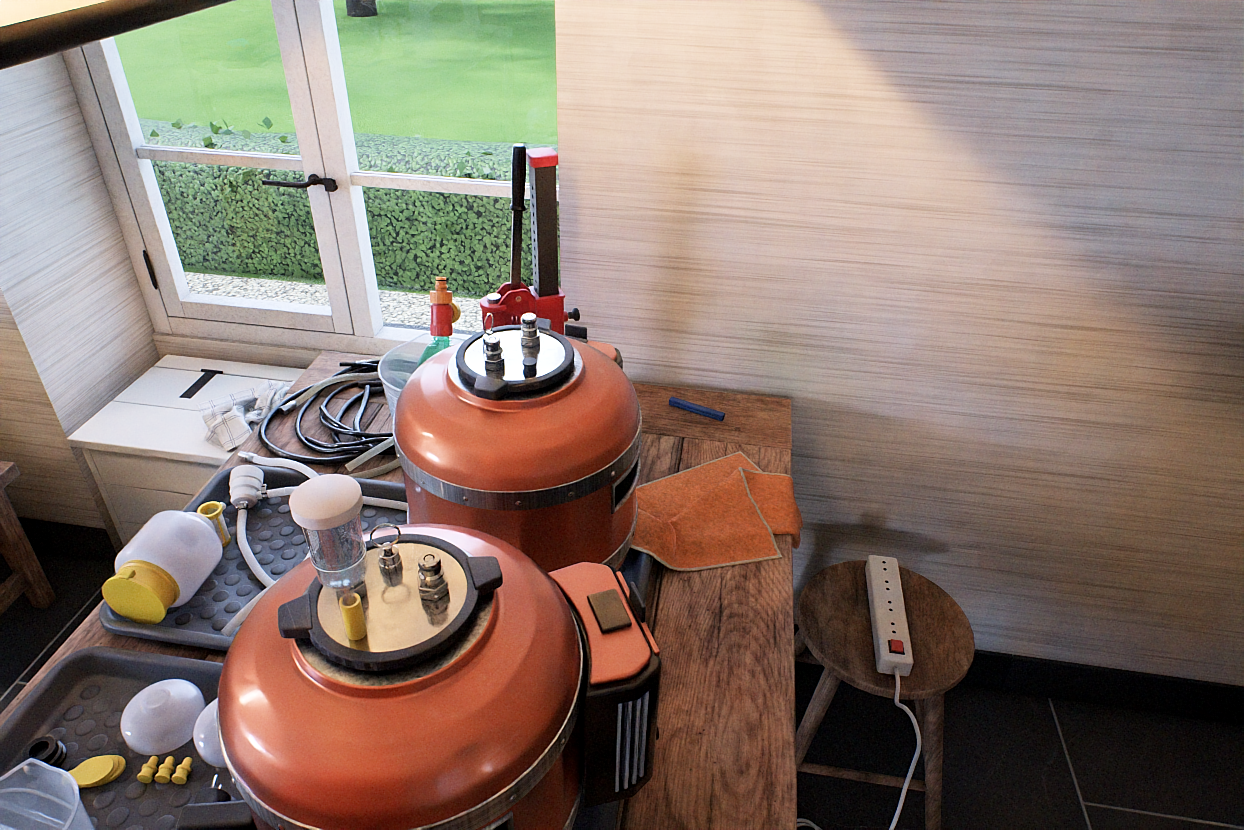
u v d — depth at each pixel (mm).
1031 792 1769
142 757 964
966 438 1622
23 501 2210
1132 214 1340
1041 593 1807
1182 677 1874
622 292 1570
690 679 1068
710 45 1304
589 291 1581
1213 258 1357
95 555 2269
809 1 1247
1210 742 1874
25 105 1829
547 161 1293
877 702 1948
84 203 2023
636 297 1571
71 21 194
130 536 2165
